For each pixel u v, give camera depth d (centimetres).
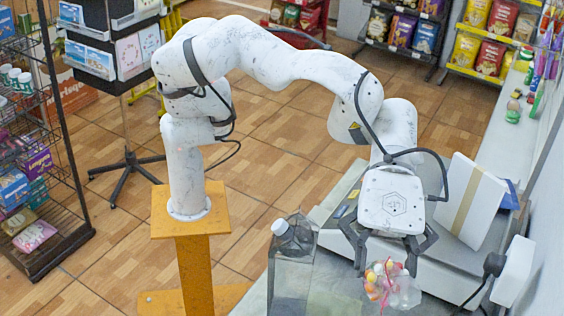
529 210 109.6
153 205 134.4
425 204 102.6
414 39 371.8
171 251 213.3
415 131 78.5
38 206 214.5
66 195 237.0
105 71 190.6
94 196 238.3
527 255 71.4
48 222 207.2
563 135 105.2
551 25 146.1
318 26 400.9
